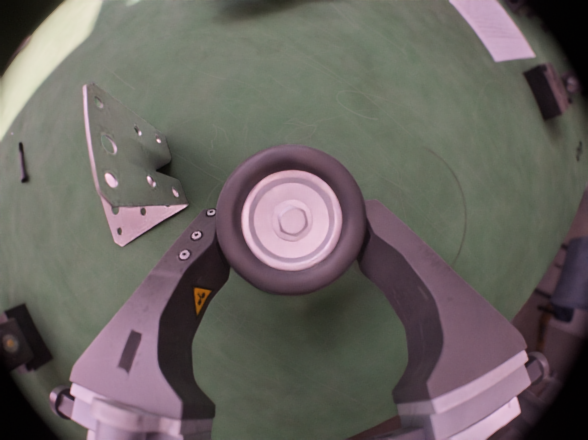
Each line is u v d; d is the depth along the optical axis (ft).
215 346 0.403
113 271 0.386
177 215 0.393
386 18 0.404
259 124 0.397
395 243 0.232
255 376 0.410
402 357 0.429
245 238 0.268
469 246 0.431
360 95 0.406
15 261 0.356
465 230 0.429
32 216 0.362
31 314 0.364
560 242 0.474
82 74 0.360
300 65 0.397
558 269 3.784
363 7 0.400
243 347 0.407
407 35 0.408
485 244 0.435
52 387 0.369
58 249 0.373
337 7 0.396
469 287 0.175
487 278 0.439
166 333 0.173
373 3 0.401
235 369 0.407
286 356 0.412
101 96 0.183
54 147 0.363
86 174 0.375
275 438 0.420
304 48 0.396
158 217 0.386
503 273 0.444
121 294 0.389
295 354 0.413
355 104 0.406
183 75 0.383
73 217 0.375
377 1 0.401
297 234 0.265
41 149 0.358
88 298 0.382
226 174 0.396
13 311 0.296
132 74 0.374
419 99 0.414
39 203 0.364
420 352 0.175
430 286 0.184
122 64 0.370
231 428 0.412
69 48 0.347
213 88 0.389
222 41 0.385
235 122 0.394
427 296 0.186
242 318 0.405
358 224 0.259
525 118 0.442
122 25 0.362
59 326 0.375
